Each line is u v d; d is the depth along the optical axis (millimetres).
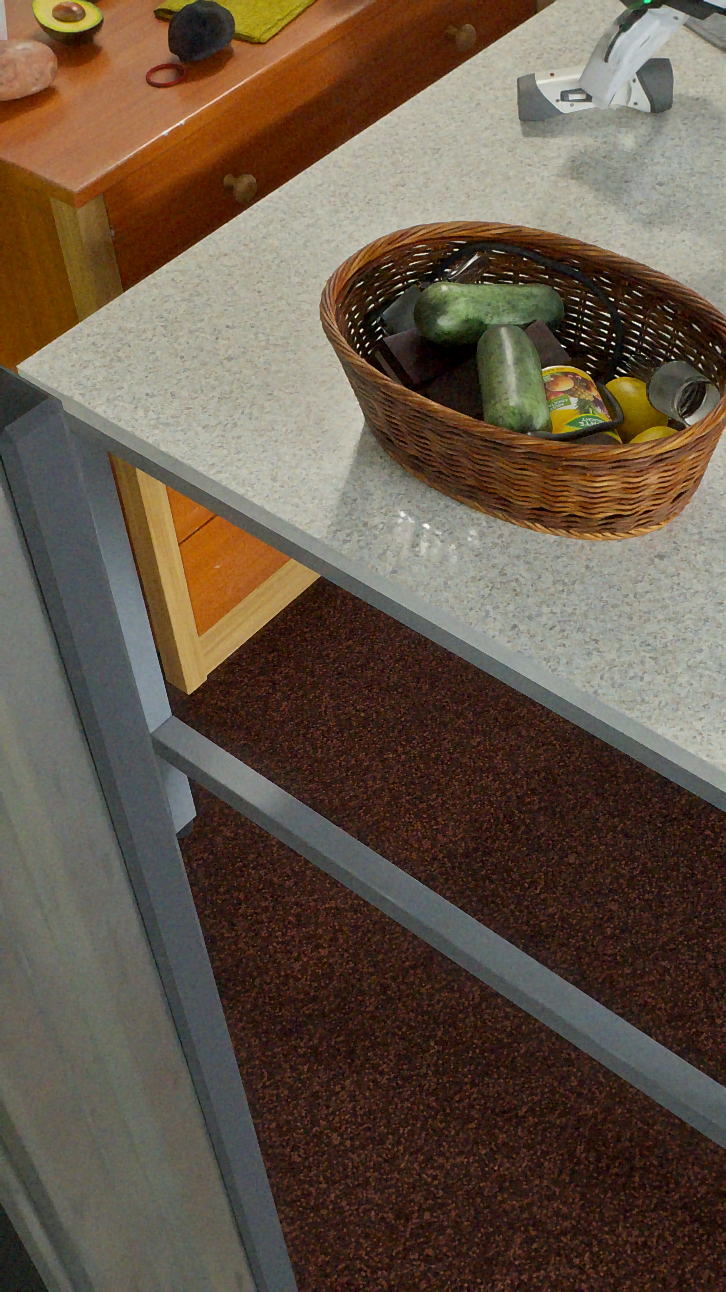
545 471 1369
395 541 1464
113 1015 170
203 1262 214
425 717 2308
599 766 2231
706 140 1837
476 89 1941
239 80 1892
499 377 1403
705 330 1448
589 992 2011
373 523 1481
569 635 1377
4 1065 159
